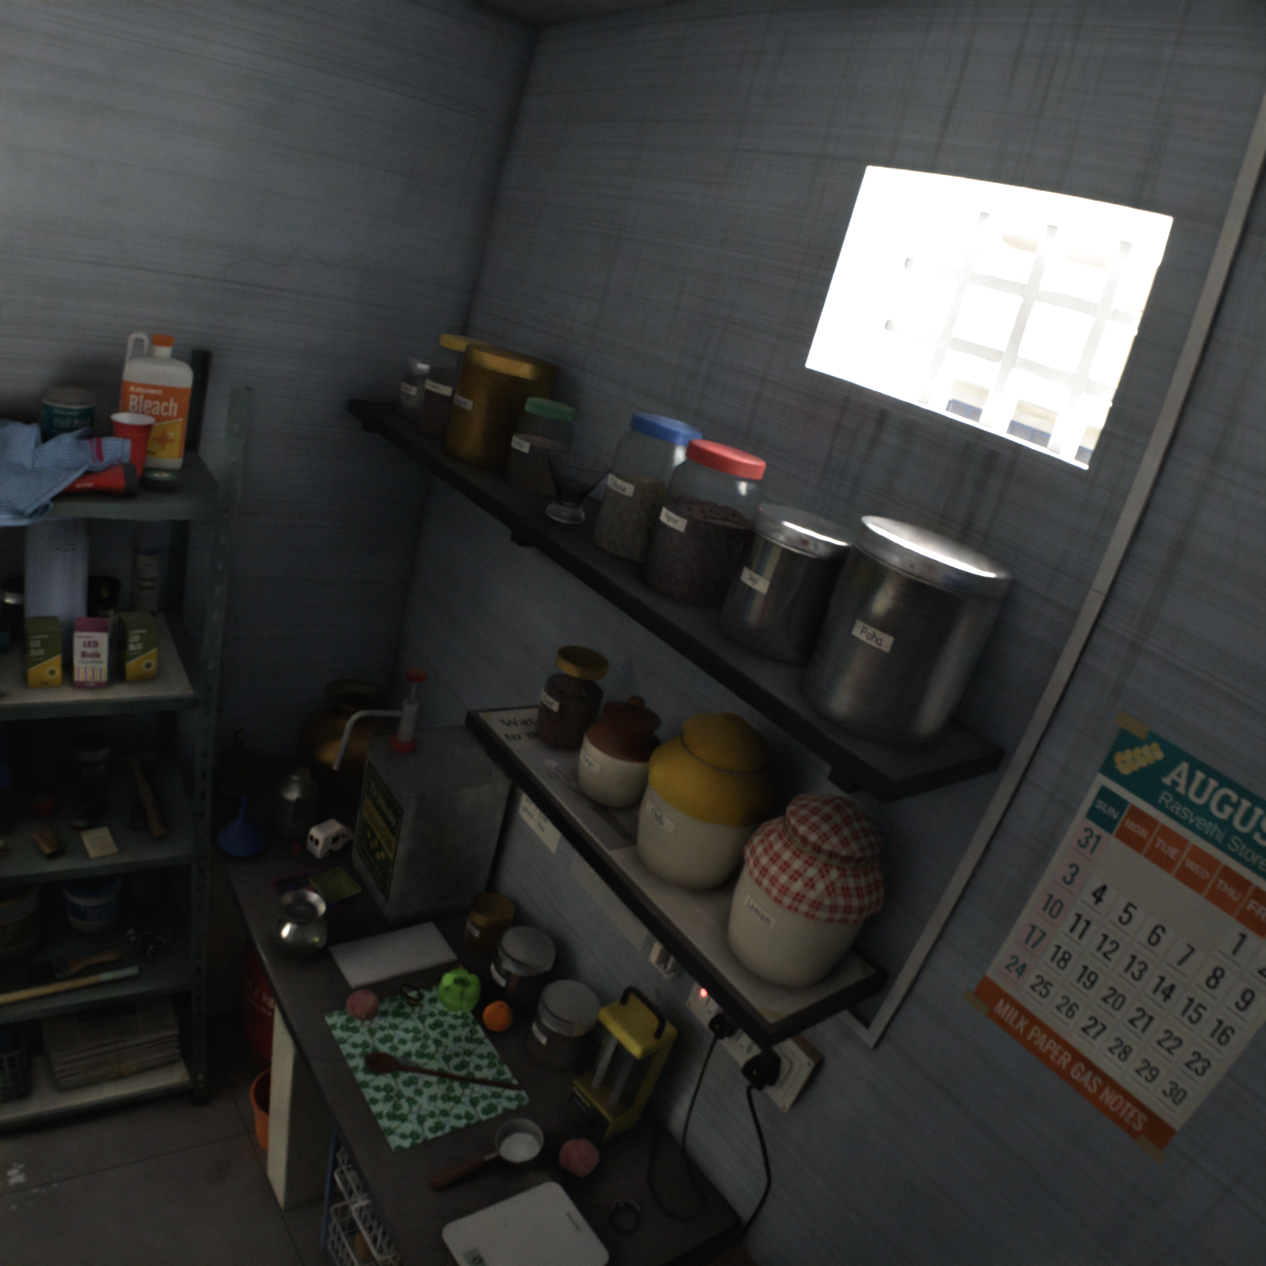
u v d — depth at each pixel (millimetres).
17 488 1212
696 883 1184
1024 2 886
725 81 1294
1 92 1195
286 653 2085
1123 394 861
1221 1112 773
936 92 1001
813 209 1178
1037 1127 946
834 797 1038
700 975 1053
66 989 1686
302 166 1581
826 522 1091
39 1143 1747
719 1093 1385
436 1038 1537
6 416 1460
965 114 973
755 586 1039
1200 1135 788
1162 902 841
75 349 1487
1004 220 1124
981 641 884
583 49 1590
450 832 1758
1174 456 822
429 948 1749
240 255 1597
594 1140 1425
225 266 1590
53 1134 1782
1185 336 799
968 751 957
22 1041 1793
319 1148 1793
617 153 1517
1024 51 897
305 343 1768
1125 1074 863
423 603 2155
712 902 1175
